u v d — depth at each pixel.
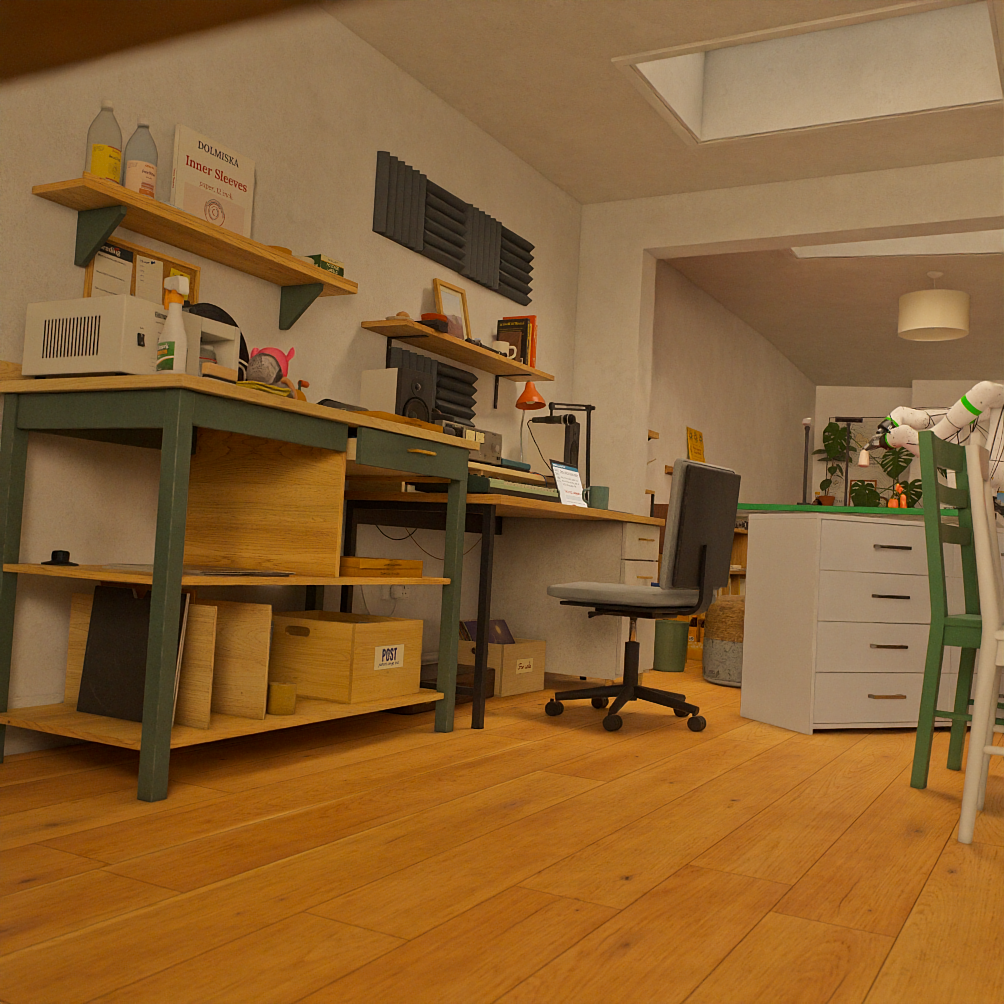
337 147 3.707
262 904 1.649
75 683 2.653
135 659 2.520
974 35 4.059
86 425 2.411
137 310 2.384
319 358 3.648
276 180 3.434
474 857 1.962
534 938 1.568
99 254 2.816
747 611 3.968
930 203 4.679
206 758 2.697
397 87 4.016
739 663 4.835
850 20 3.472
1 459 2.531
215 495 3.003
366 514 3.720
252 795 2.338
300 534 2.848
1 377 2.532
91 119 2.796
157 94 2.990
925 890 1.912
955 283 6.354
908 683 3.787
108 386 2.345
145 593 2.570
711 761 3.033
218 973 1.380
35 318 2.493
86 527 2.813
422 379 3.674
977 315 7.088
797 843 2.187
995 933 1.702
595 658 4.340
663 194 5.269
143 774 2.241
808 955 1.560
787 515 3.794
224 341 2.676
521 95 4.215
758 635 3.898
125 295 2.355
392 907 1.668
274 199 3.428
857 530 3.713
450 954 1.488
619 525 4.331
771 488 8.950
